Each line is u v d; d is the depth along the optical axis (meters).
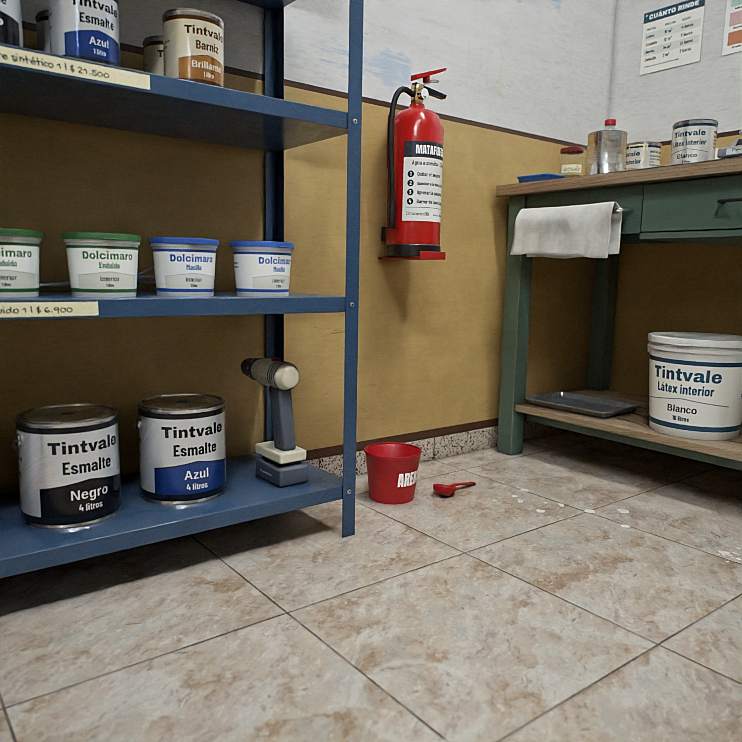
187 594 1.206
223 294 1.404
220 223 1.578
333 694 0.929
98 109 1.228
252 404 1.694
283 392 1.451
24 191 1.320
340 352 1.840
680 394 1.740
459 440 2.171
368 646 1.050
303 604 1.178
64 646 1.033
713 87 2.136
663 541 1.493
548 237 1.913
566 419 2.003
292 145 1.539
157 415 1.295
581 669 1.000
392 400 1.979
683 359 1.720
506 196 2.105
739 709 0.915
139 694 0.921
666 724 0.881
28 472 1.179
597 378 2.446
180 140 1.495
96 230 1.412
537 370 2.377
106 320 1.448
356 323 1.422
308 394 1.794
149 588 1.225
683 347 1.716
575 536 1.512
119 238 1.146
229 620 1.119
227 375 1.641
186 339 1.564
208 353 1.603
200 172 1.533
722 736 0.860
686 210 1.666
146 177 1.460
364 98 1.779
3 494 1.369
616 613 1.169
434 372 2.069
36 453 1.166
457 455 2.168
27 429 1.166
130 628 1.088
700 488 1.878
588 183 1.838
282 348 1.685
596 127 2.402
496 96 2.077
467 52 1.980
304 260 1.732
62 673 0.965
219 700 0.911
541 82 2.194
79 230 1.391
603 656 1.035
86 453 1.188
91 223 1.404
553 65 2.219
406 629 1.102
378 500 1.706
